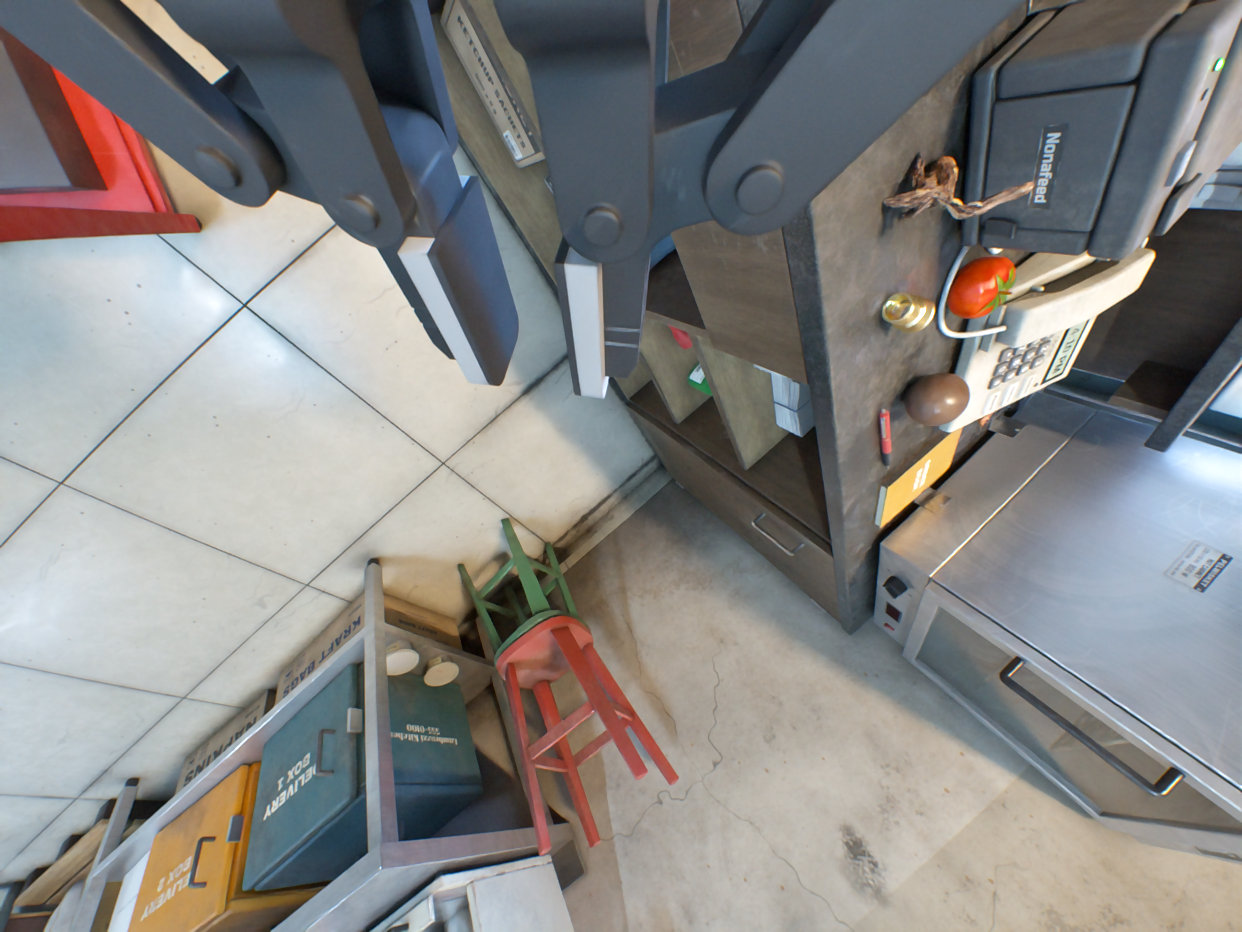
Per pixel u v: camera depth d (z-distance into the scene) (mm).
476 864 771
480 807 1180
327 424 986
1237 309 420
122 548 897
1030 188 220
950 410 395
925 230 312
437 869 692
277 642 1237
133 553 914
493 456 1265
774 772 896
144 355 749
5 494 740
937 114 255
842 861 754
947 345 432
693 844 888
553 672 1201
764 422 830
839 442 426
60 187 460
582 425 1364
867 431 444
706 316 469
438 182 58
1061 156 239
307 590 1195
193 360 793
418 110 54
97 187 509
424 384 1050
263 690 1306
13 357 654
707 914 802
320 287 837
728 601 1190
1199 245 414
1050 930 580
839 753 859
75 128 480
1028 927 593
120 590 939
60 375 700
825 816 808
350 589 1267
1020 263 418
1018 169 262
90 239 633
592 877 940
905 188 278
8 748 984
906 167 268
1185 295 452
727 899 802
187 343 774
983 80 241
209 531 976
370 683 902
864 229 280
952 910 646
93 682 1016
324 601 1244
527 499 1420
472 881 723
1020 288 384
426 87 52
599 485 1551
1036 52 219
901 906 679
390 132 50
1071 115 221
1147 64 184
